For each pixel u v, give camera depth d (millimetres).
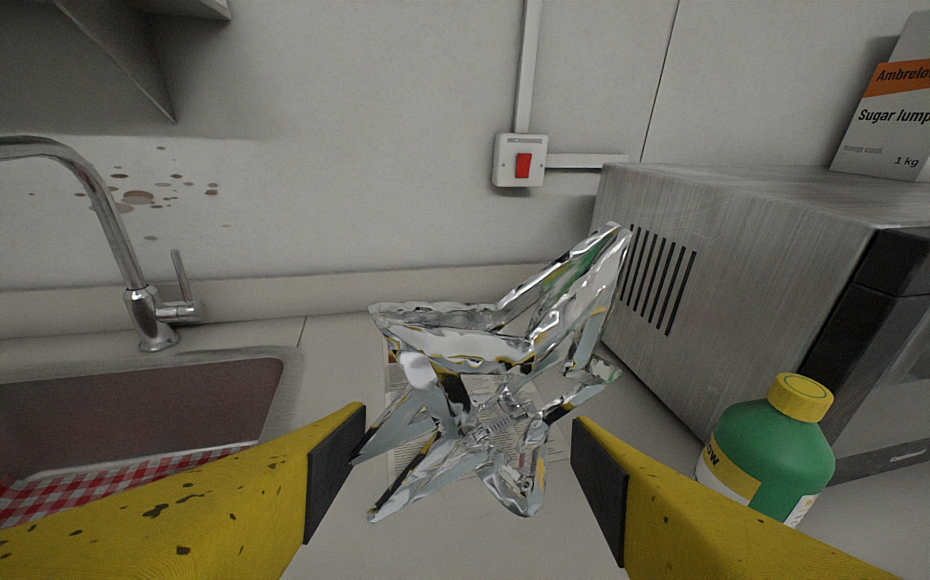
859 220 268
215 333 595
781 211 317
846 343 278
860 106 536
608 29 579
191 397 547
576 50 582
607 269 76
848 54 699
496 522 337
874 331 262
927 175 481
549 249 735
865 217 273
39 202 506
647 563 60
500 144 586
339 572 296
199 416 564
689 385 428
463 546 317
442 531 328
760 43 648
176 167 526
